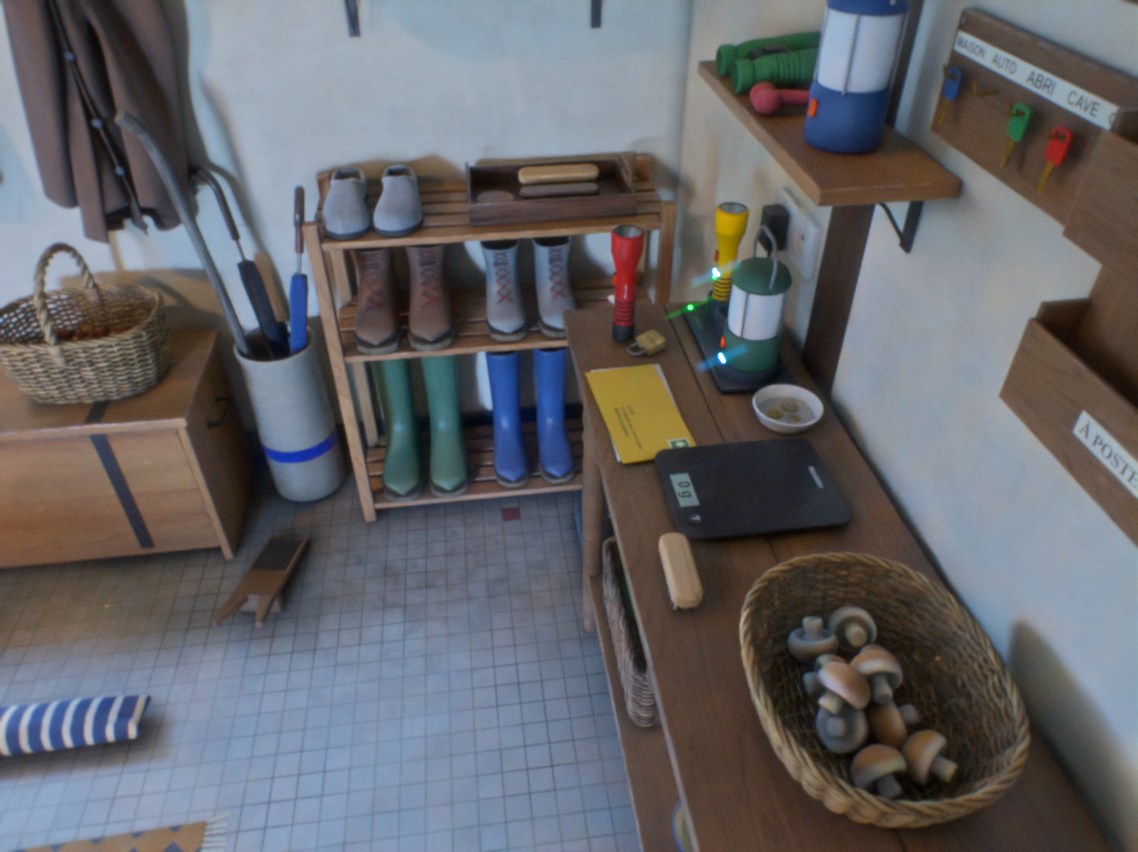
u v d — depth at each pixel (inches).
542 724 68.07
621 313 52.80
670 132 78.02
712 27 66.09
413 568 81.47
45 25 59.24
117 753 66.19
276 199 76.93
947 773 29.08
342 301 82.22
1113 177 23.78
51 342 67.60
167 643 74.54
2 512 75.11
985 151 32.23
